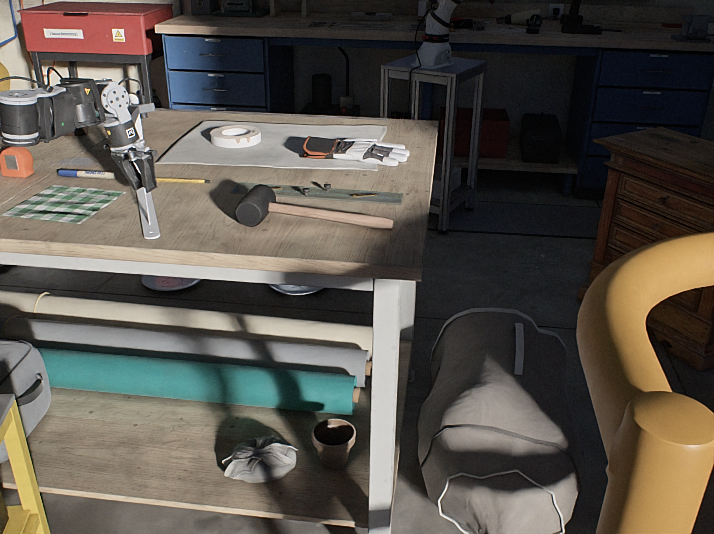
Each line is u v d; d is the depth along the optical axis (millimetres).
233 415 2033
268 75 3954
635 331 794
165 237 1361
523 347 1984
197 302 2951
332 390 1988
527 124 4147
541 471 1711
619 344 767
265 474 1794
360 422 2011
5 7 4649
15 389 1820
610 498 655
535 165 4072
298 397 1997
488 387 1870
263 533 1860
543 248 3463
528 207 3930
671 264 968
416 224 1431
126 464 1848
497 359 2012
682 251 990
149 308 2353
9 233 1370
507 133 4114
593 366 769
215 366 2057
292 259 1286
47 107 1210
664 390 701
